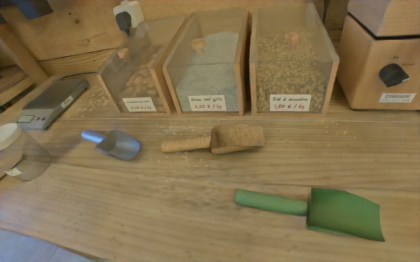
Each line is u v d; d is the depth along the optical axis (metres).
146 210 0.314
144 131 0.452
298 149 0.351
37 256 1.112
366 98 0.360
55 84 0.670
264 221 0.274
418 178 0.273
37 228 0.315
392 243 0.224
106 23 0.636
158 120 0.472
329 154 0.332
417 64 0.297
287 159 0.340
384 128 0.349
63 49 0.741
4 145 0.339
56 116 0.558
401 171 0.285
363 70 0.328
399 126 0.346
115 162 0.399
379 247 0.223
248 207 0.293
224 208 0.298
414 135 0.326
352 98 0.376
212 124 0.432
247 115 0.435
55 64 0.806
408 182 0.271
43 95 0.622
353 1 0.352
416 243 0.220
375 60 0.307
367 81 0.336
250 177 0.328
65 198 0.352
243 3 0.528
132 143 0.396
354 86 0.366
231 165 0.351
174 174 0.356
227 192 0.316
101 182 0.367
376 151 0.318
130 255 0.266
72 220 0.317
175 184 0.341
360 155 0.319
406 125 0.344
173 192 0.330
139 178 0.361
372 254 0.220
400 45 0.283
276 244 0.249
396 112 0.371
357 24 0.347
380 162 0.303
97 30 0.660
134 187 0.349
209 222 0.286
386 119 0.363
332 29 0.532
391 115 0.368
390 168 0.292
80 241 0.289
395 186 0.271
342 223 0.242
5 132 0.357
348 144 0.339
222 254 0.252
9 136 0.345
